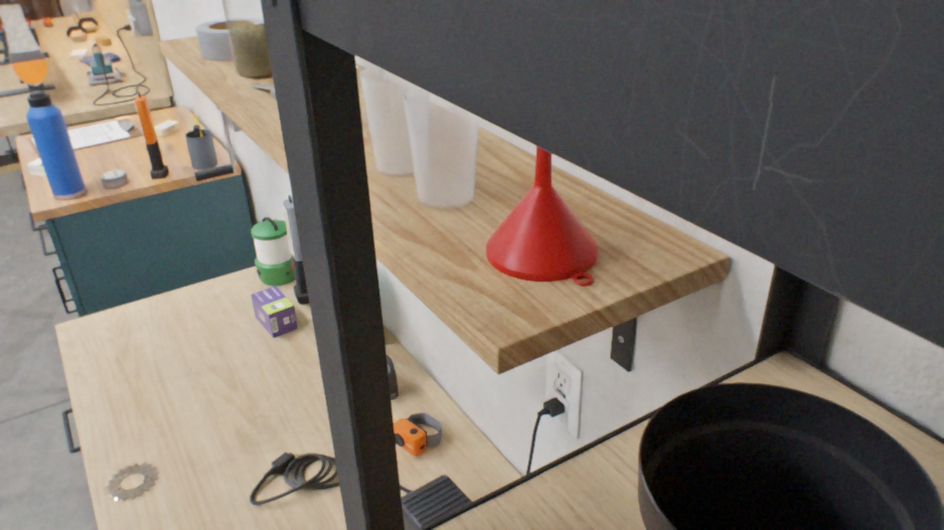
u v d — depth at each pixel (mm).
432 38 179
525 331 557
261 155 2017
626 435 528
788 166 102
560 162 829
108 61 3217
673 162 121
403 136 931
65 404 2716
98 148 2344
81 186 2018
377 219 729
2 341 3078
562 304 587
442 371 1321
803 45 95
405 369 1391
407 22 187
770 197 106
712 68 108
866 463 368
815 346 586
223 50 1277
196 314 1576
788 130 100
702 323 706
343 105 313
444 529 461
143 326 1542
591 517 465
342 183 329
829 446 383
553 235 618
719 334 690
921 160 86
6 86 3181
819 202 99
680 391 763
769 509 409
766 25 99
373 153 883
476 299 598
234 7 1821
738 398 395
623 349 818
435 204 755
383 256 690
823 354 595
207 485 1153
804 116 98
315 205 294
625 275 623
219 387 1361
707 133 113
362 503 375
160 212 2121
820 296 568
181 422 1281
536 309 582
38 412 2681
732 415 399
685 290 632
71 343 1497
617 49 124
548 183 620
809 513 395
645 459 370
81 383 1384
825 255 101
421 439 1180
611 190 766
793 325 598
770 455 399
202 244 2229
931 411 528
